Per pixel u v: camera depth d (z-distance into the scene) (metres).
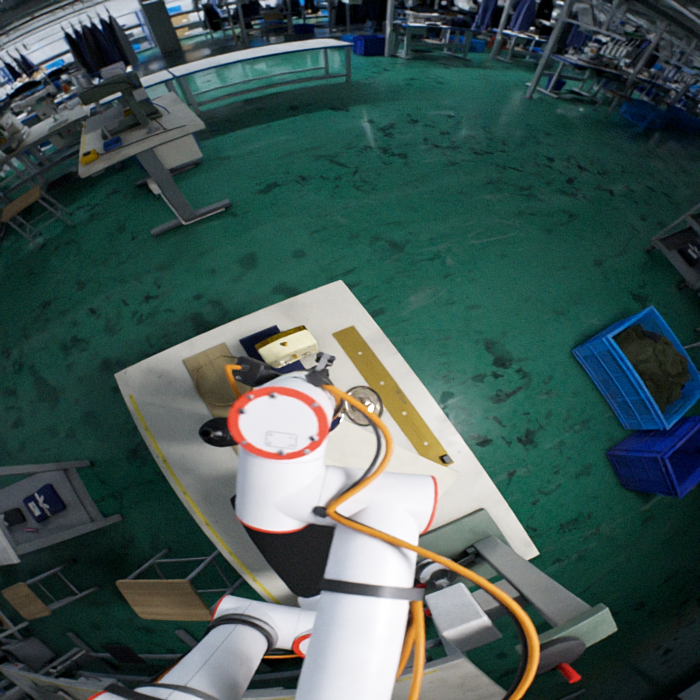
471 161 1.888
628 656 0.875
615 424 1.403
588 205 1.796
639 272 1.647
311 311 0.757
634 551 1.190
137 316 1.579
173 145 1.167
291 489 0.286
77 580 1.156
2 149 1.073
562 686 0.842
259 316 0.756
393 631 0.178
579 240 1.700
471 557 0.569
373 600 0.200
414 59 2.685
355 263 1.639
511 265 1.638
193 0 2.055
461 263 1.639
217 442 0.512
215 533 0.622
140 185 1.856
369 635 0.171
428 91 2.271
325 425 0.271
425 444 0.677
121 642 1.020
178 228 1.733
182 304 1.591
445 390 1.465
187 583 0.828
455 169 1.855
